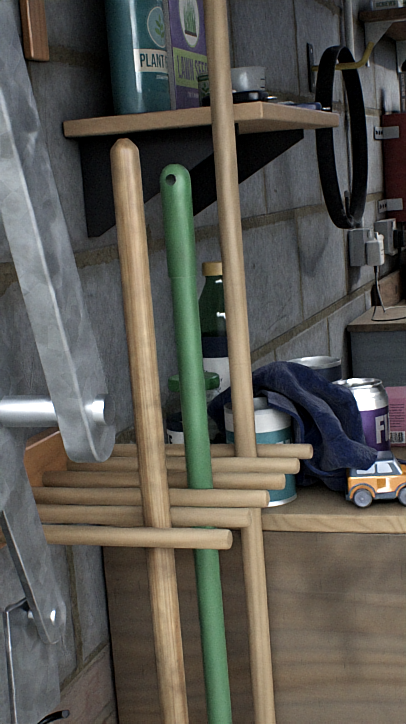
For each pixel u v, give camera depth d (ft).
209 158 5.145
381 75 10.639
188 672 4.324
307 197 7.722
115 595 4.365
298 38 7.585
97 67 4.447
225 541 2.975
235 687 4.273
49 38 4.054
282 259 7.056
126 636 4.381
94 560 4.314
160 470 3.076
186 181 3.300
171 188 3.292
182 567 4.256
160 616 3.138
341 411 4.332
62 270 1.897
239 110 3.909
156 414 3.054
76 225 4.231
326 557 4.071
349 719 4.151
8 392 2.093
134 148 2.947
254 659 3.964
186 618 4.287
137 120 4.029
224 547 2.982
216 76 3.670
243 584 4.190
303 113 4.439
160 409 3.068
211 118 3.716
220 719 3.565
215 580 3.497
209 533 2.995
